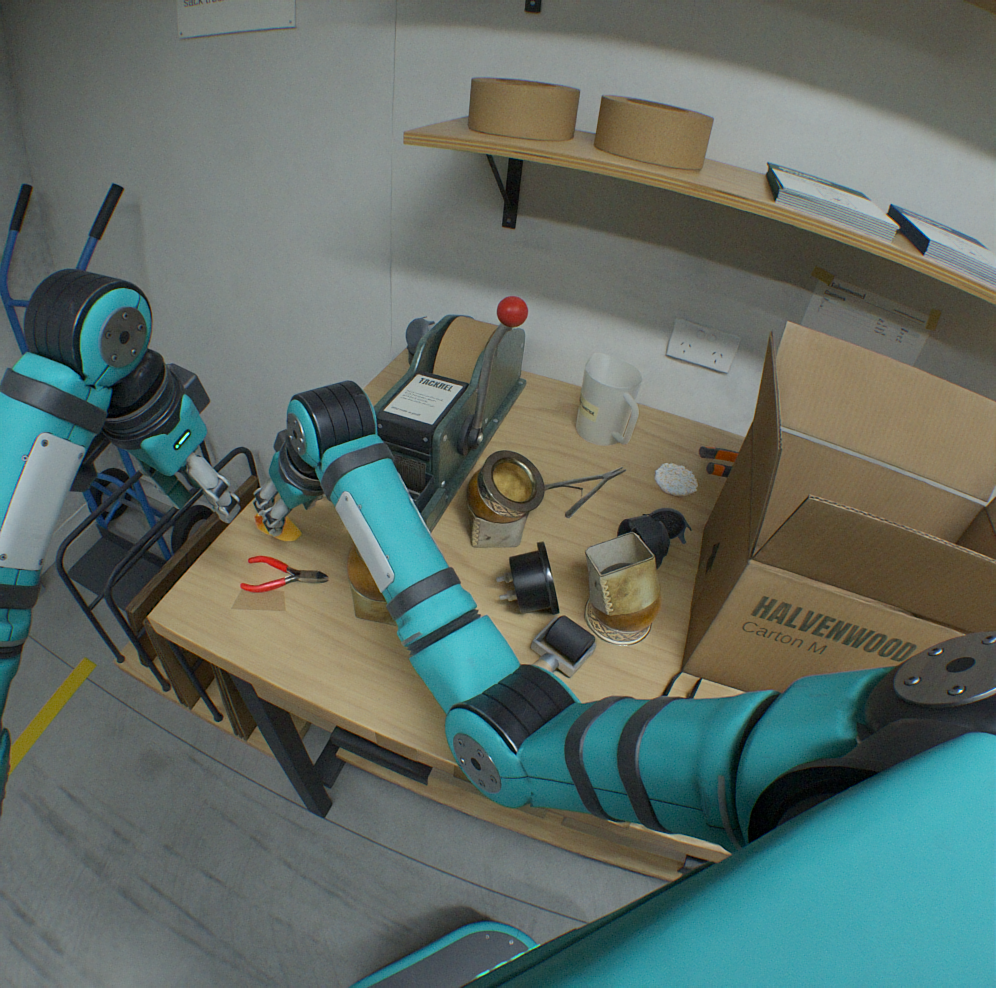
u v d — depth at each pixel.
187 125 0.983
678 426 1.025
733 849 0.246
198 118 0.966
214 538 1.474
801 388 0.661
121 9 0.828
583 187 0.851
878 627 0.506
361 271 1.094
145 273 1.293
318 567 0.724
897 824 0.086
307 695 0.596
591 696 0.628
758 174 0.719
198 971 0.966
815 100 0.638
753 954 0.071
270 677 0.606
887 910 0.074
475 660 0.432
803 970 0.068
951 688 0.169
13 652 0.289
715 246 0.837
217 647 0.623
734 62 0.648
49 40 0.906
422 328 1.023
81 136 1.069
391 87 0.832
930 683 0.183
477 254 0.992
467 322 0.879
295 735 0.979
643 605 0.640
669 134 0.601
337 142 0.927
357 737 0.655
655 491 0.889
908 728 0.161
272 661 0.620
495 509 0.714
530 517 0.824
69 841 1.110
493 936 0.919
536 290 1.000
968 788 0.090
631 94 0.730
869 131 0.634
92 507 1.722
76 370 0.289
